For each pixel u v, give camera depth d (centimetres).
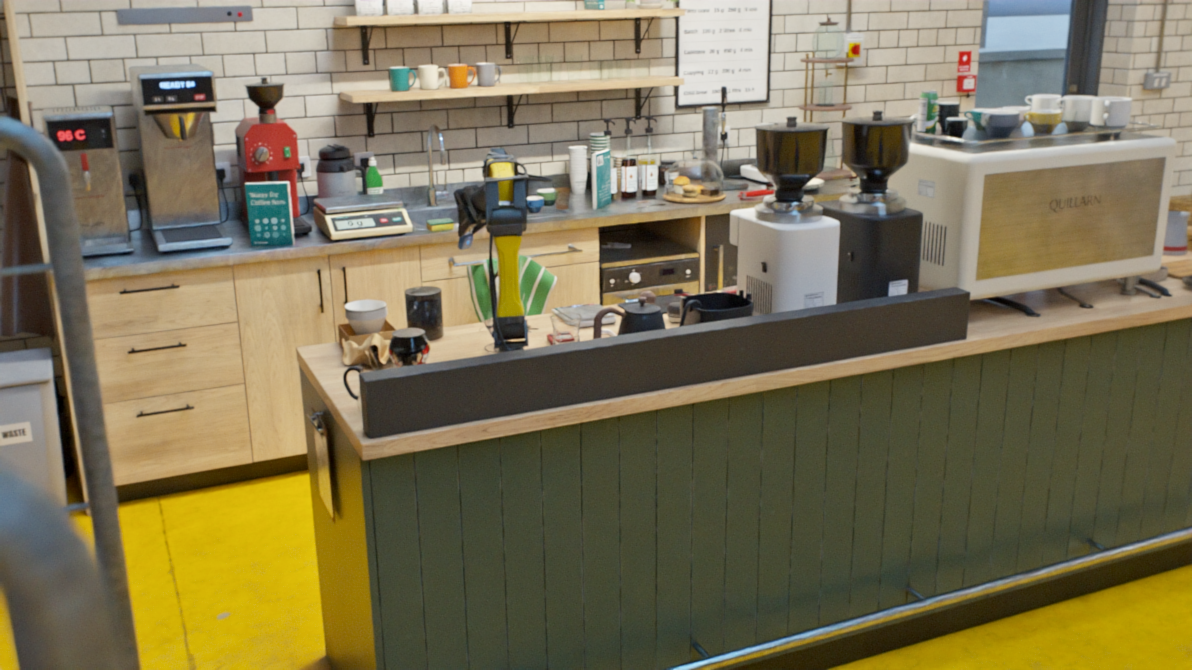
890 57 588.9
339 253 434.4
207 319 423.1
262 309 430.2
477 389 252.5
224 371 430.6
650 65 536.4
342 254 437.0
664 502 283.2
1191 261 379.7
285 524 415.4
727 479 289.3
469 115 507.8
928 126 331.6
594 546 278.3
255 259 422.4
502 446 261.0
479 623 270.9
